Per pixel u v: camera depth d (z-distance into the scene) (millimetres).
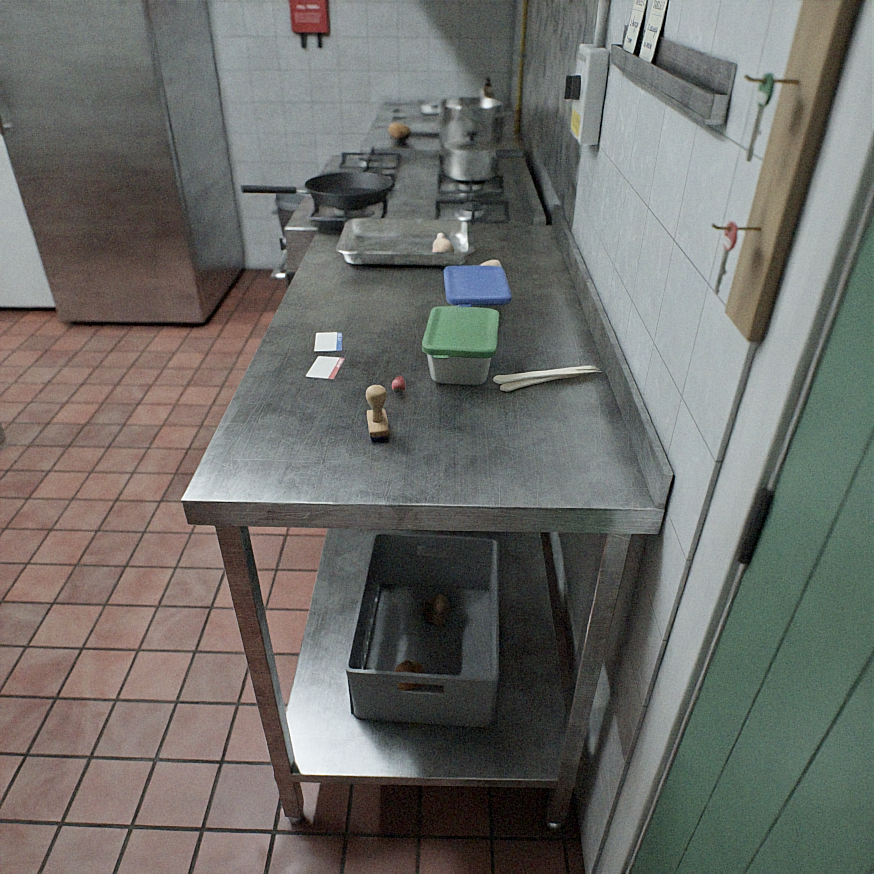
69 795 1493
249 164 3717
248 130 3619
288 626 1890
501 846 1421
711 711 780
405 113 3299
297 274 1595
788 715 604
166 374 3021
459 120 2368
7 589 1984
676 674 854
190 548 2134
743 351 692
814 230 546
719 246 758
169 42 2853
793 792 594
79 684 1727
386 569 1719
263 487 954
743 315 674
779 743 619
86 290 3267
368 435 1060
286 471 984
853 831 501
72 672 1756
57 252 3162
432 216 2037
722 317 747
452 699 1372
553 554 1881
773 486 644
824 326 556
